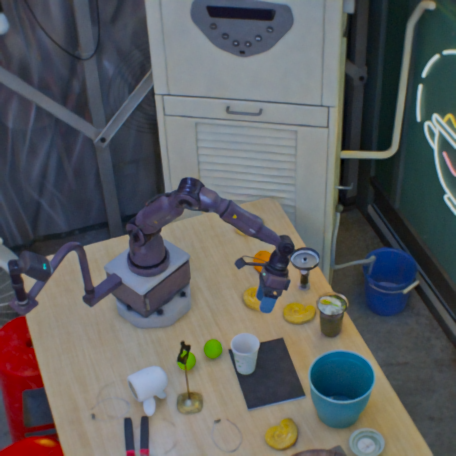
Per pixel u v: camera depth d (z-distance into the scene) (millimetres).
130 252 2656
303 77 2840
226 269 2924
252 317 2769
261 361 2629
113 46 3993
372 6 3495
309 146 3027
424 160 3480
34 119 4072
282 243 2426
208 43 2814
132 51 4033
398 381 3483
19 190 4417
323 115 2929
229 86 2915
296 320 2733
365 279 3667
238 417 2497
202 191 2346
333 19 2676
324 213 3225
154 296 2680
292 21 2698
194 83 2930
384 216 4044
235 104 2961
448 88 3138
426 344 3614
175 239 3035
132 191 4379
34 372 3000
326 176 3108
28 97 3216
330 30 2704
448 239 3459
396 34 3414
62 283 2901
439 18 3056
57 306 2828
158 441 2445
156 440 2448
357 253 4013
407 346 3611
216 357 2626
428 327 3680
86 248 3018
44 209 4305
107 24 3910
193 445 2432
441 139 3297
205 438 2448
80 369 2639
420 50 3260
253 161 3127
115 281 2658
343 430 2450
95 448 2432
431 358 3560
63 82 4950
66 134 4742
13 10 4551
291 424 2451
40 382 3024
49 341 2722
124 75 4115
